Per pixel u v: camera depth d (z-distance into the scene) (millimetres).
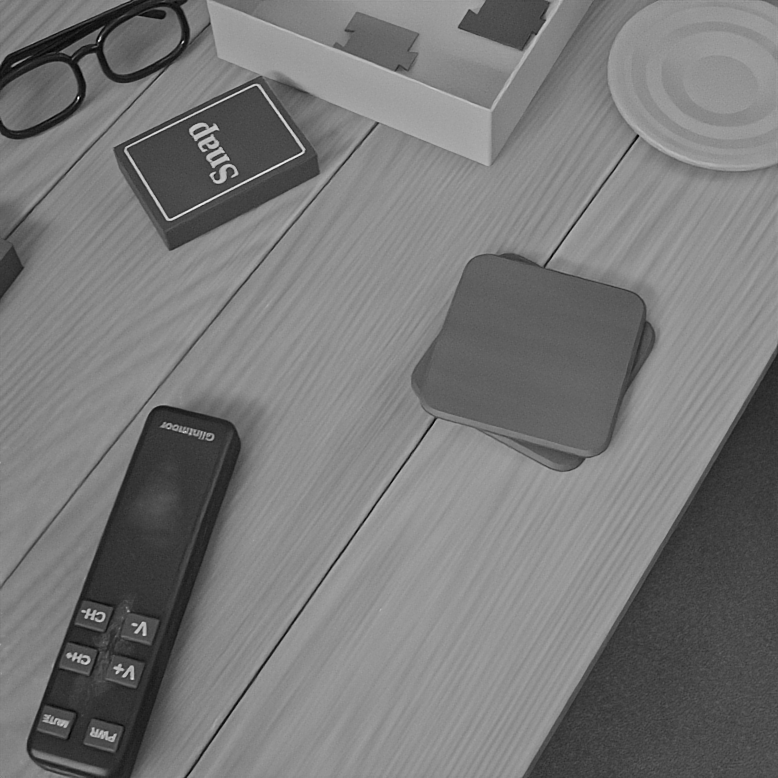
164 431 656
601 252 759
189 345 704
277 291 724
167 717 606
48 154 752
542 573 663
